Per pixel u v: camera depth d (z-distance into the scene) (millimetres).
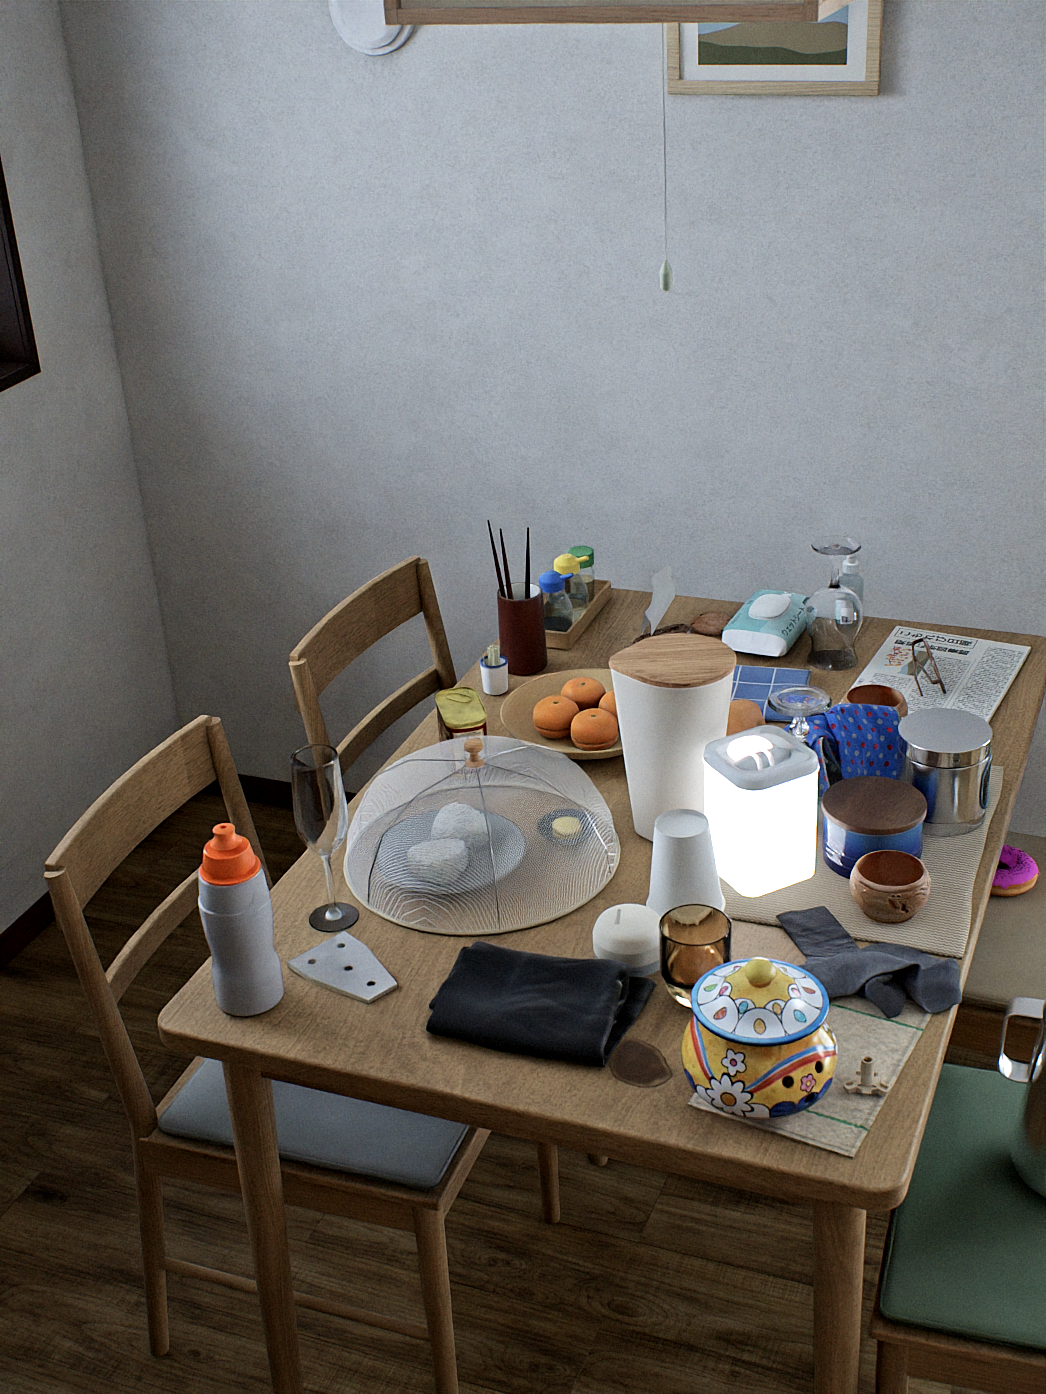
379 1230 2522
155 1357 2337
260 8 2830
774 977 1631
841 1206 1659
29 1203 2609
